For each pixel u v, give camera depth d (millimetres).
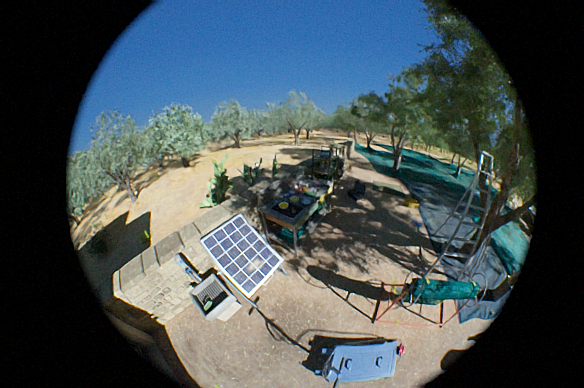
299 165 3603
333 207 3578
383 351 454
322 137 19711
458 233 1814
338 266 1964
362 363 390
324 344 805
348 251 2243
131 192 3057
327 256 2183
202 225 1428
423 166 7411
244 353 594
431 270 1373
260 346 746
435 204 3207
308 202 2218
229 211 1780
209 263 1439
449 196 3522
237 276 1152
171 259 915
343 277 1761
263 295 1492
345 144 7103
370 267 1850
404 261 1778
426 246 1910
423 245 1962
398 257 1897
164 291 699
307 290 1602
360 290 1497
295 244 2029
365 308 1206
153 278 621
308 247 2398
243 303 1319
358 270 1840
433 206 3129
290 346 792
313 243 2486
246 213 2005
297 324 1102
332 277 1784
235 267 1206
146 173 8105
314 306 1355
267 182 2632
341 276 1783
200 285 1040
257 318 1137
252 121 11227
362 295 1413
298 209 2122
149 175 7252
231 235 1414
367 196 4024
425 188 4320
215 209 1774
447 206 2968
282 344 813
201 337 593
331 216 3234
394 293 1286
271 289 1601
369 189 4444
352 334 880
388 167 6774
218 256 1174
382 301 1215
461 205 2803
